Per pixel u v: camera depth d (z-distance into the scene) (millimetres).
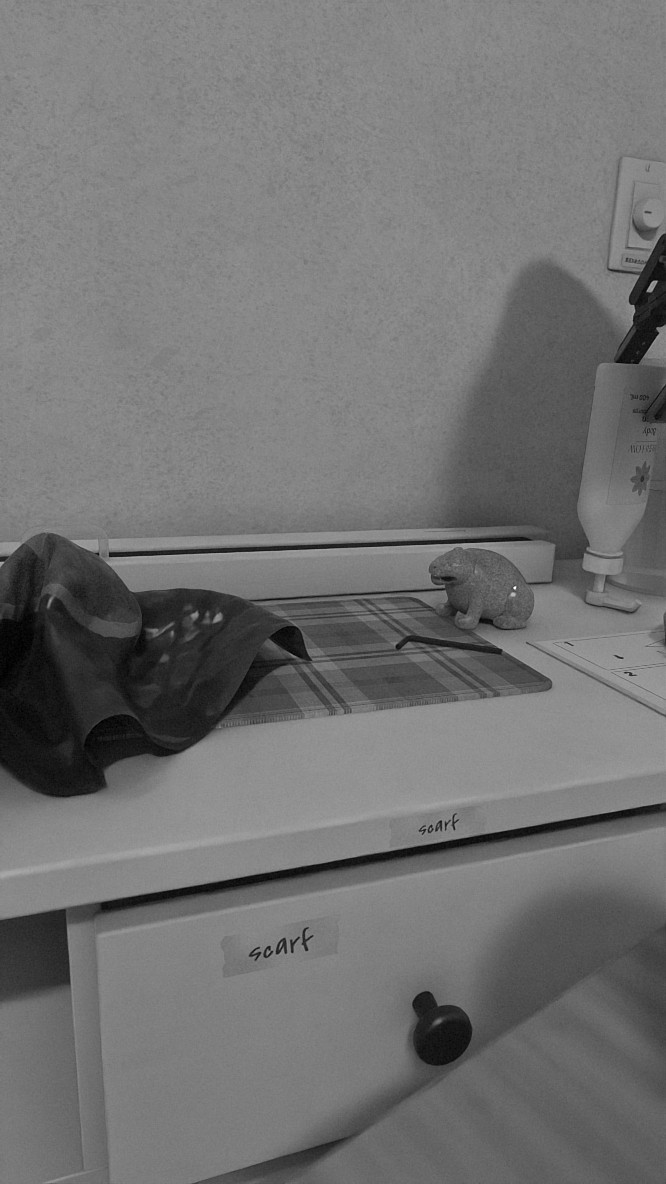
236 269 736
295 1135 386
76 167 673
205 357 748
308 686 488
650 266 627
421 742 421
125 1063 343
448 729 438
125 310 714
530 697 488
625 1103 168
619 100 817
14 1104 407
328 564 698
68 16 643
